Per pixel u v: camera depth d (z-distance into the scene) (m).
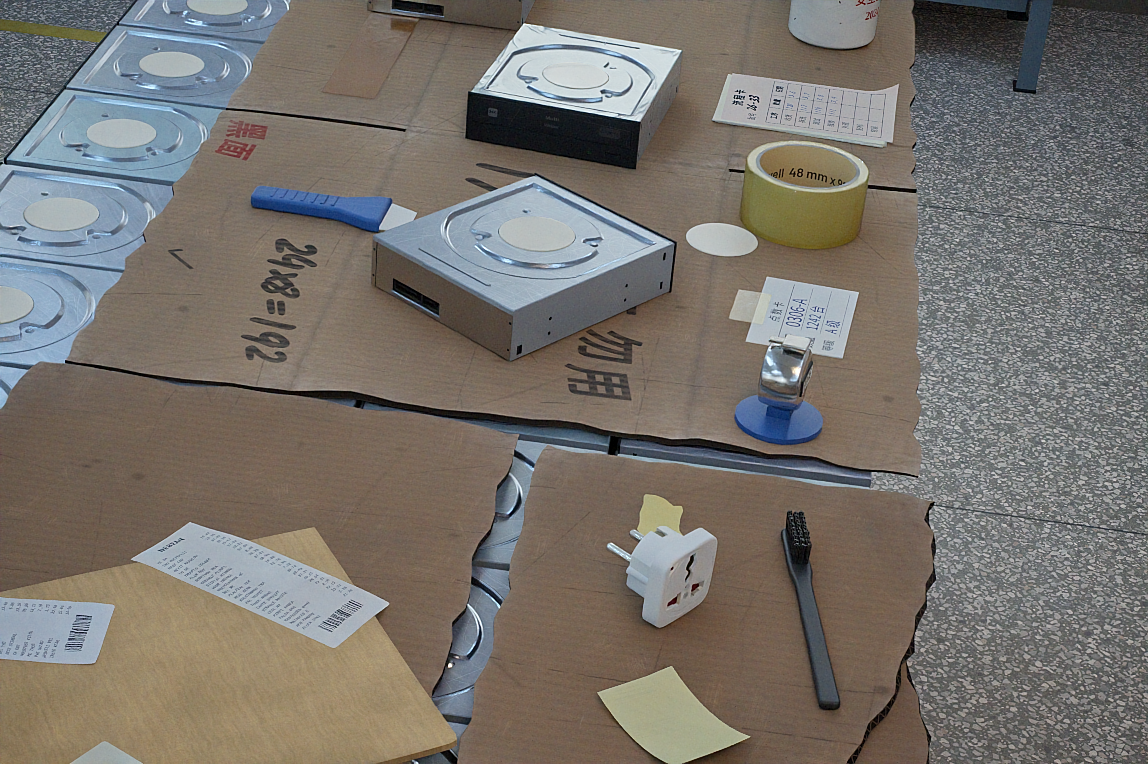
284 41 2.070
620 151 1.890
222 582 1.341
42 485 1.423
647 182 1.876
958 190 4.241
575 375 1.601
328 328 1.630
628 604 1.364
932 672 2.969
